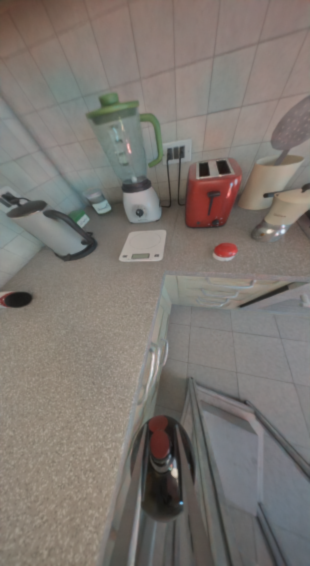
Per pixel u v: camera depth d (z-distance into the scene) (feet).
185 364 3.112
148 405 1.867
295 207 1.001
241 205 1.814
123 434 0.718
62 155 1.895
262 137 1.458
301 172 1.702
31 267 1.748
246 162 1.683
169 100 1.309
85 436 0.735
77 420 0.780
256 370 2.857
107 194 2.386
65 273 1.574
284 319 3.361
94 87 1.297
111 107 0.965
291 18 0.910
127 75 1.209
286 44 0.991
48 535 0.572
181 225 1.802
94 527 0.567
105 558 0.974
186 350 3.280
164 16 0.959
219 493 0.856
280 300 1.864
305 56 1.022
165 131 1.519
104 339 1.039
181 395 2.800
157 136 1.210
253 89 1.187
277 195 1.116
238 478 1.691
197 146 1.603
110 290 1.320
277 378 2.732
